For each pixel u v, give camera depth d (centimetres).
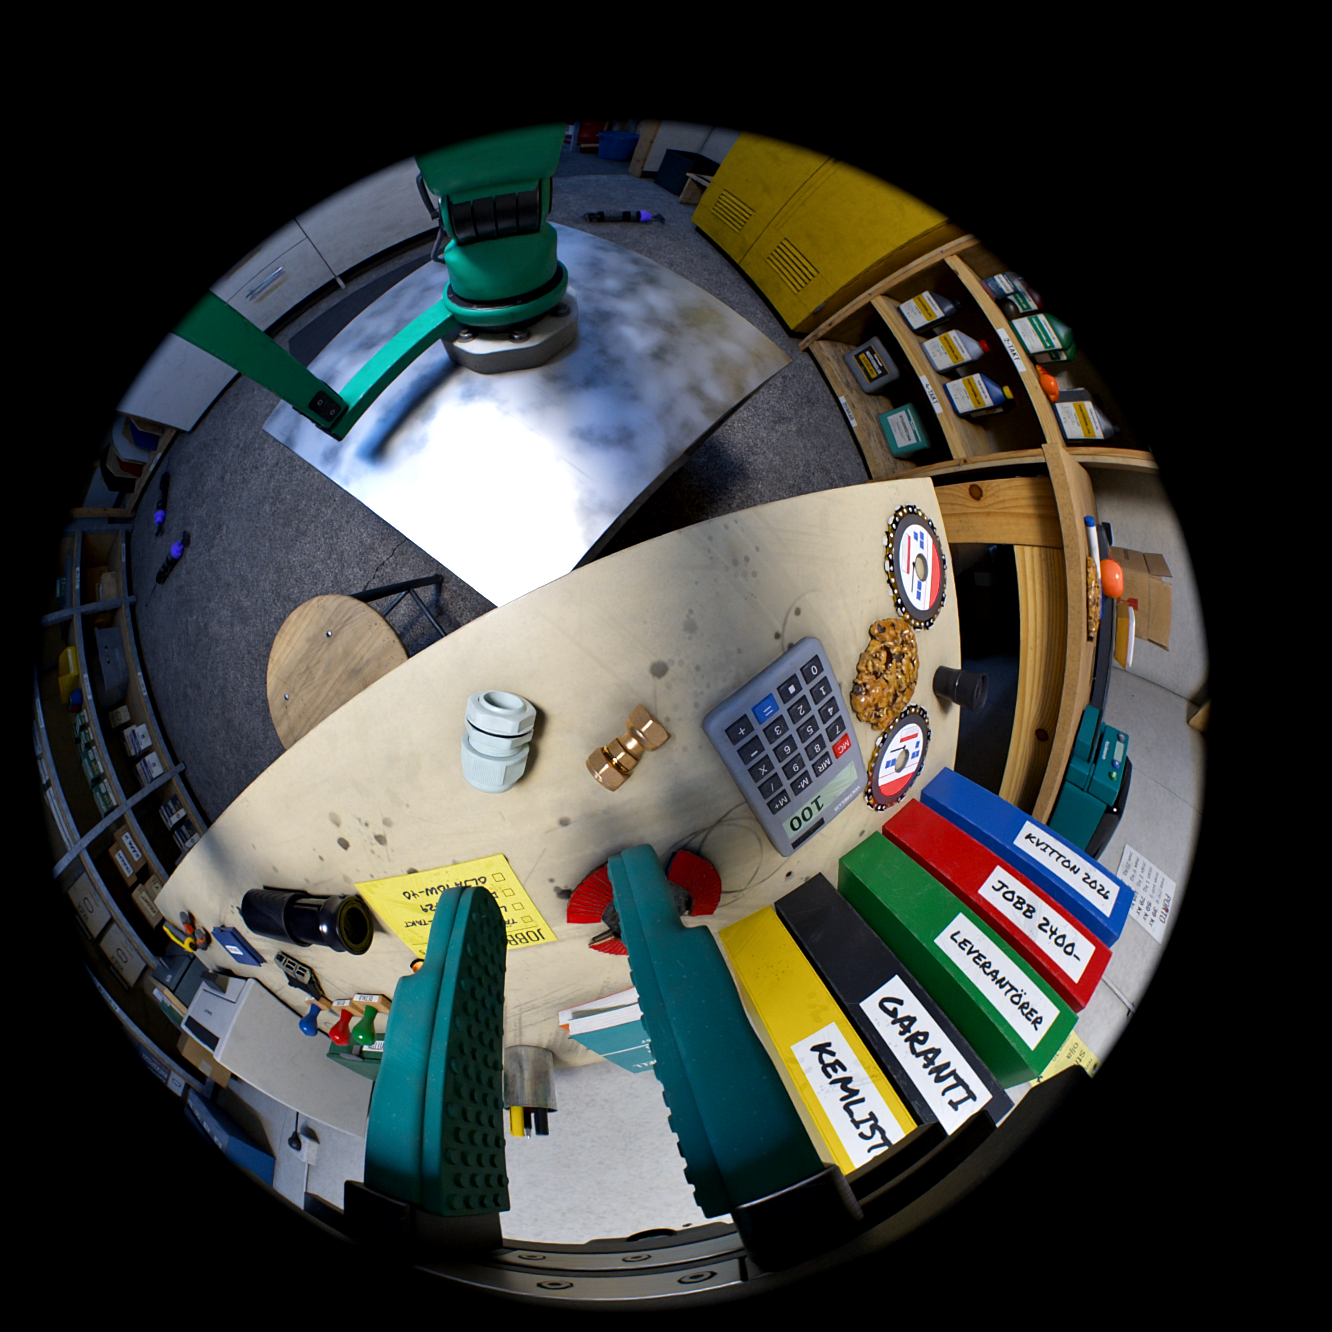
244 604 63.4
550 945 25.0
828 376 67.8
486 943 6.1
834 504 18.0
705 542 17.7
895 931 20.0
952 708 26.6
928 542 19.6
